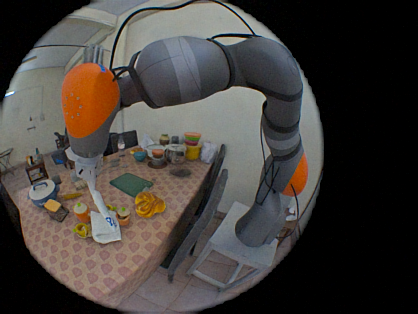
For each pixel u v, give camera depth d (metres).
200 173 0.870
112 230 0.374
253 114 0.842
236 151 1.021
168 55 0.138
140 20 1.060
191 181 0.772
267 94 0.159
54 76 2.460
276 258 0.429
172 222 0.465
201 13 0.666
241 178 1.044
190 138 1.027
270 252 0.251
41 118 2.529
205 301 0.329
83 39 1.547
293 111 0.128
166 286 0.544
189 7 0.677
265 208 0.340
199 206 0.935
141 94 0.203
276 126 0.192
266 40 0.083
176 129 1.314
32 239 0.200
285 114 0.148
